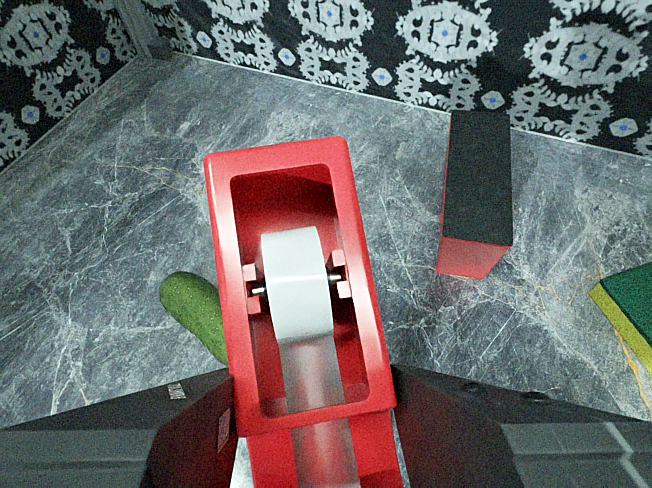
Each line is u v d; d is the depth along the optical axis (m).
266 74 0.671
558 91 0.494
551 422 0.065
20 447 0.059
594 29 0.428
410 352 0.399
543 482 0.058
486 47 0.489
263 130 0.595
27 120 0.590
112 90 0.676
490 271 0.442
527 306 0.417
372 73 0.585
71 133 0.621
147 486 0.060
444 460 0.091
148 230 0.506
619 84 0.459
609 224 0.464
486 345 0.397
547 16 0.437
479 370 0.385
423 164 0.535
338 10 0.532
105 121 0.632
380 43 0.544
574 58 0.458
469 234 0.371
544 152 0.532
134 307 0.448
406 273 0.448
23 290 0.470
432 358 0.394
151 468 0.060
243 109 0.624
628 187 0.491
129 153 0.587
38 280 0.476
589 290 0.422
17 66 0.556
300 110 0.614
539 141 0.544
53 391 0.402
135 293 0.457
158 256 0.483
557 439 0.062
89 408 0.077
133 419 0.069
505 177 0.403
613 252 0.444
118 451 0.059
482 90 0.534
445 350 0.398
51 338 0.434
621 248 0.446
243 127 0.601
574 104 0.498
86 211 0.531
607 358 0.383
